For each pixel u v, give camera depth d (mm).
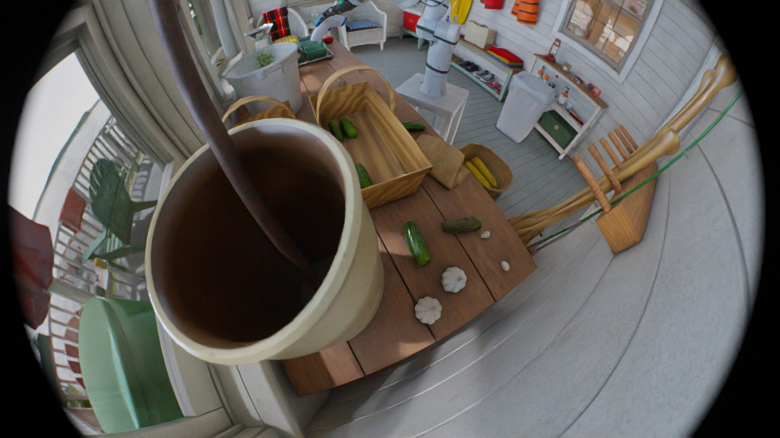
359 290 133
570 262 487
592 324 172
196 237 152
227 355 69
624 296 154
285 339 77
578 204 469
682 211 116
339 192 212
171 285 98
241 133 143
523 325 346
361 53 2667
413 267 454
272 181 216
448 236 488
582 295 265
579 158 307
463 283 408
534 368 186
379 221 503
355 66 368
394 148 579
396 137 544
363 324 214
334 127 606
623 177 303
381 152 599
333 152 127
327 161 144
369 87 595
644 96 693
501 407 152
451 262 459
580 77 1234
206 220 166
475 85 2283
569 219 1416
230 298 186
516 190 1528
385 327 394
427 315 374
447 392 258
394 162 583
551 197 1512
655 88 547
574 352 155
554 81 1537
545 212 839
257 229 259
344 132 639
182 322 81
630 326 105
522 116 1546
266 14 1788
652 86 567
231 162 134
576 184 1600
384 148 607
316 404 381
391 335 387
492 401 173
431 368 409
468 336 507
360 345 376
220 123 117
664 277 97
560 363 157
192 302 113
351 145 612
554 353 185
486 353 333
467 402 201
